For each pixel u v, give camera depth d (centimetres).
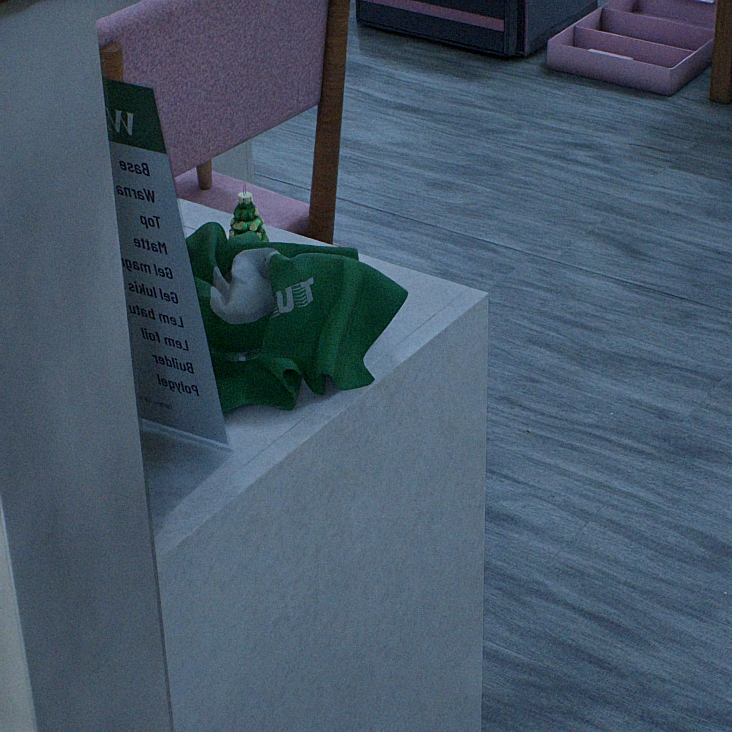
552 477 255.6
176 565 120.0
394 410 139.4
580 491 252.6
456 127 358.7
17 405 100.1
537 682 219.1
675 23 388.7
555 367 280.8
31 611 106.5
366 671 148.3
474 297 146.6
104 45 179.1
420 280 149.2
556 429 266.0
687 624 227.7
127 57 182.6
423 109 366.6
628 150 347.9
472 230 320.8
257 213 150.6
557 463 258.6
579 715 214.0
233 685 130.8
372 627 146.9
